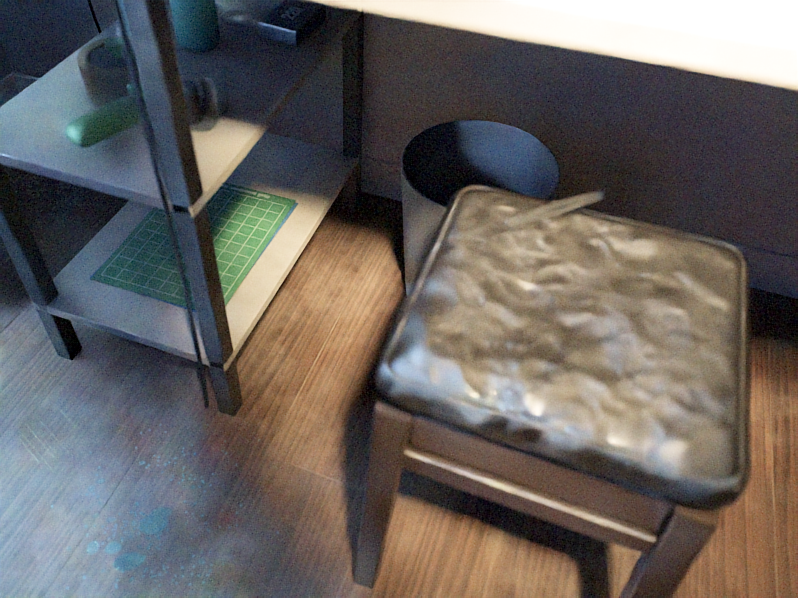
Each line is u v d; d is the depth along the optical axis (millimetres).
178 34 1033
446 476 704
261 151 1385
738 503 1020
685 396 595
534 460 637
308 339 1230
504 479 684
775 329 1249
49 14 1527
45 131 906
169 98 706
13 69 1688
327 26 1110
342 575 948
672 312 657
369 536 835
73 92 971
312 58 1040
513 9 484
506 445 639
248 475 1049
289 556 966
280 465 1060
